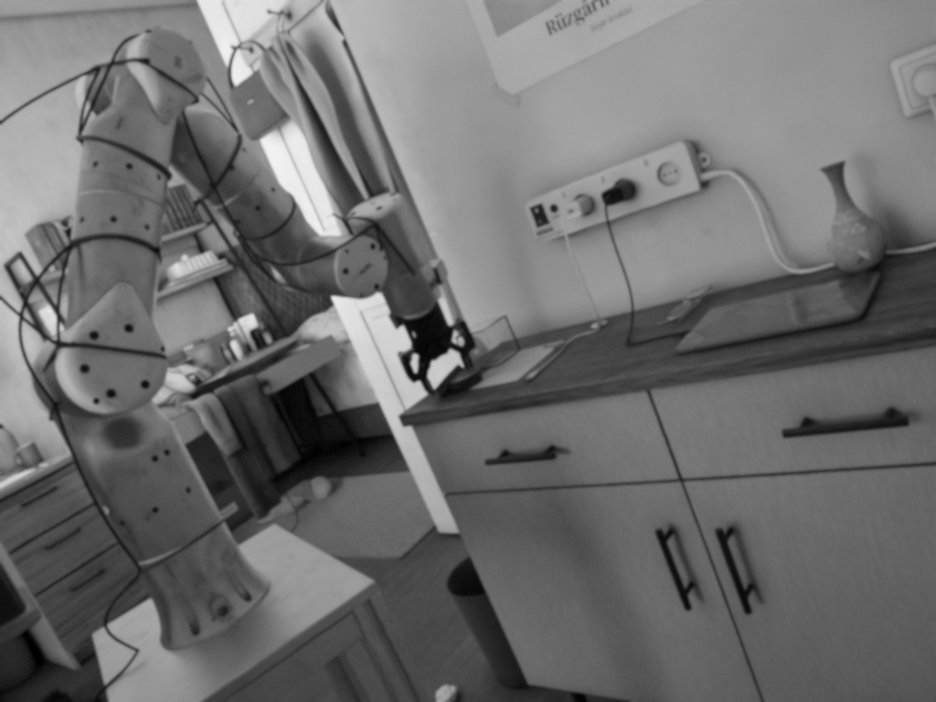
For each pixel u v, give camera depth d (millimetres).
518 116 1362
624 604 1210
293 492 3845
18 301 3375
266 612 925
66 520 3127
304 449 4404
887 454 860
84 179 874
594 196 1299
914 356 800
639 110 1227
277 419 4301
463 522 1365
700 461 1015
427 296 1233
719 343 977
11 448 3122
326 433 4215
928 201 1037
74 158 3678
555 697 1584
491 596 1406
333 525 3136
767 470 961
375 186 2107
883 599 937
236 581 957
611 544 1173
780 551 998
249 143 4487
